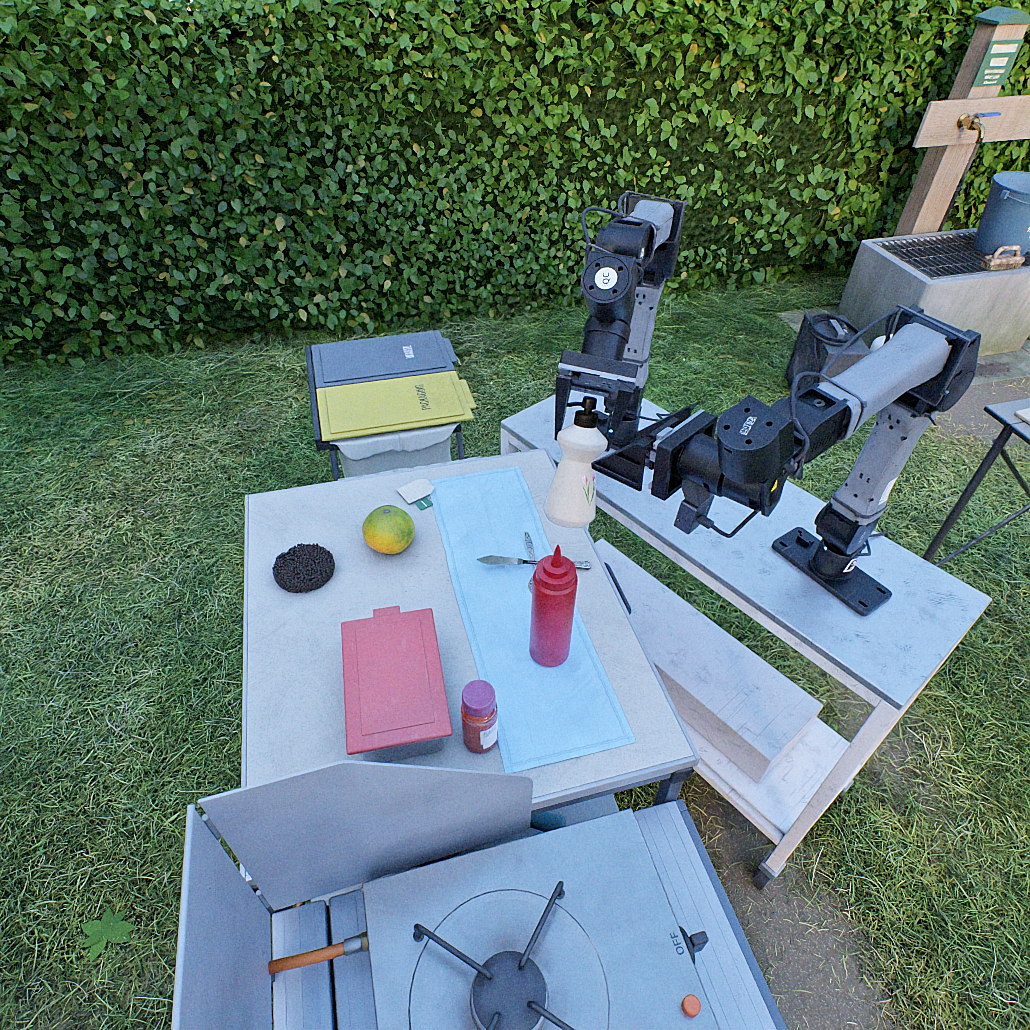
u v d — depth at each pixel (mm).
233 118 2388
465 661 926
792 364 2834
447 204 2733
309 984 743
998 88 2727
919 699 1811
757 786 1405
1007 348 3084
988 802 1611
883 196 3263
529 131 2639
